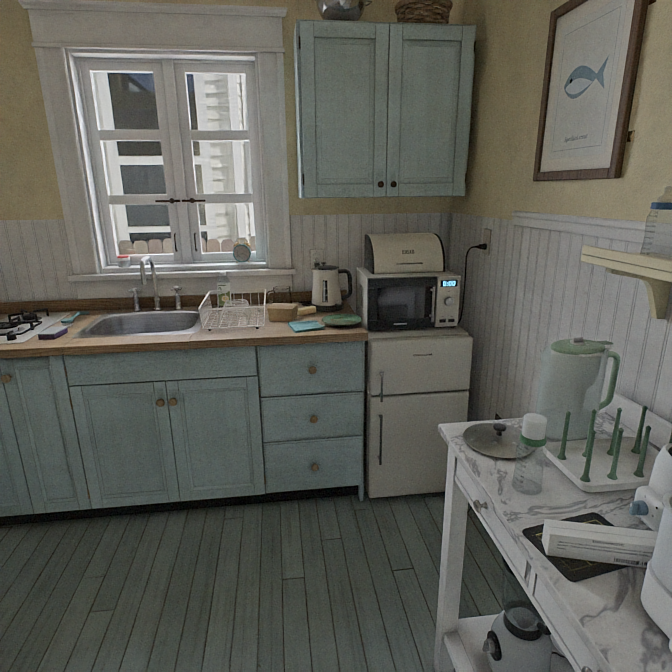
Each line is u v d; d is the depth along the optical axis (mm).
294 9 2226
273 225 2488
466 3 2279
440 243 2305
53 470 2115
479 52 2165
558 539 824
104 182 2422
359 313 2416
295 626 1705
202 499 2328
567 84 1522
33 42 2115
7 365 1947
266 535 2156
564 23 1523
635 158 1269
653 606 702
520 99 1832
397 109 2131
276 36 2230
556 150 1597
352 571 1947
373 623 1713
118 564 1997
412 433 2258
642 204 1252
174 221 2519
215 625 1712
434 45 2077
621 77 1289
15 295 2443
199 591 1858
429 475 2340
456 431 1274
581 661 755
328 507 2340
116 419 2082
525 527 912
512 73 1883
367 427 2293
